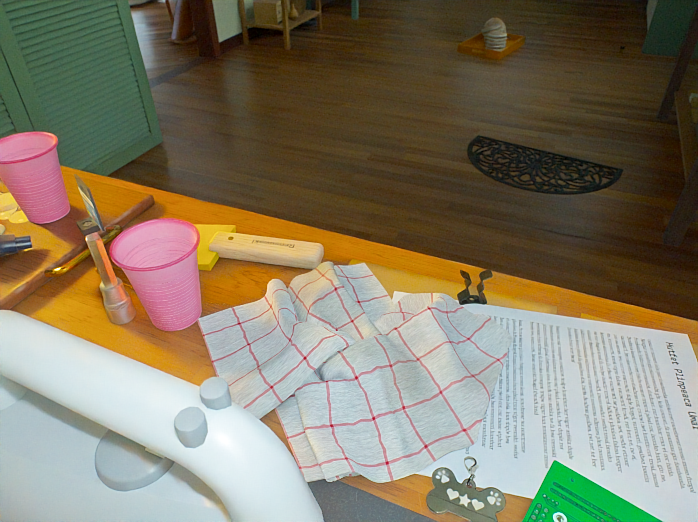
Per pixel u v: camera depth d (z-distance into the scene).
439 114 3.089
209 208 0.611
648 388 0.398
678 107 2.695
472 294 0.486
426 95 3.333
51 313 0.473
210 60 3.955
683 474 0.343
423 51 4.069
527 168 2.547
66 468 0.261
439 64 3.816
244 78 3.628
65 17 2.126
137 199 0.601
